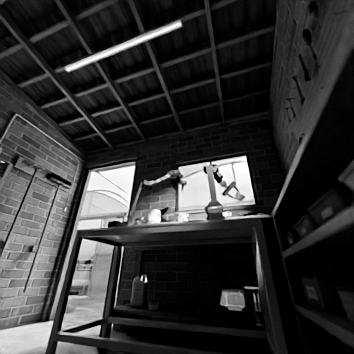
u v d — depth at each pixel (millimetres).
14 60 2063
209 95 2279
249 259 1679
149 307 1442
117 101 2417
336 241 557
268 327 1033
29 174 2171
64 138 2729
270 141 2129
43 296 2145
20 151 2120
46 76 2124
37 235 2173
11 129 2064
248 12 1638
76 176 2835
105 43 1860
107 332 1295
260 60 1913
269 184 1914
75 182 2802
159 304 1461
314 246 651
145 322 1234
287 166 1732
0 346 1352
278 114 1786
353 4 637
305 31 913
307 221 691
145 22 1705
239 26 1706
